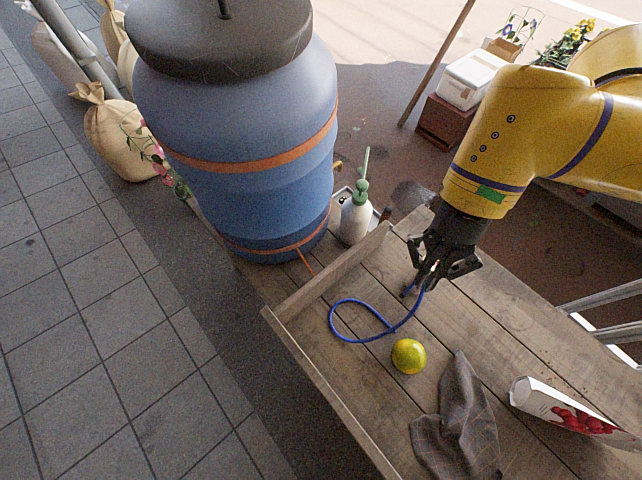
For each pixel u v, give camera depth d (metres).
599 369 0.635
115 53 1.964
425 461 0.548
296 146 0.499
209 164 0.486
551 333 0.671
